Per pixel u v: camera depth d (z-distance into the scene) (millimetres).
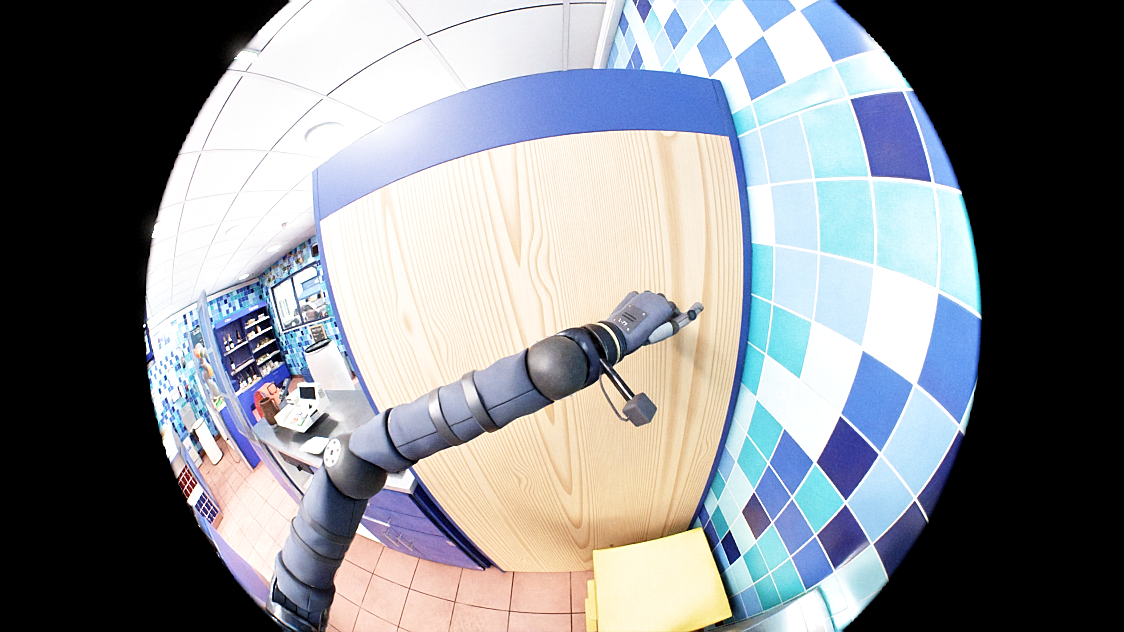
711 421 543
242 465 989
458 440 250
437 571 856
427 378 499
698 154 361
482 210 397
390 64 588
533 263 427
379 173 364
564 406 517
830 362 240
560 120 349
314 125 684
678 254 421
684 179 378
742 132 326
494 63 872
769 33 115
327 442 743
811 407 277
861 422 161
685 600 346
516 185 385
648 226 406
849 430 182
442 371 493
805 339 299
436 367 490
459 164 370
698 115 334
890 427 103
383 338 470
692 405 524
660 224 405
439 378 498
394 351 480
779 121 225
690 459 585
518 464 577
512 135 356
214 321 1564
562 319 458
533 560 814
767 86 204
